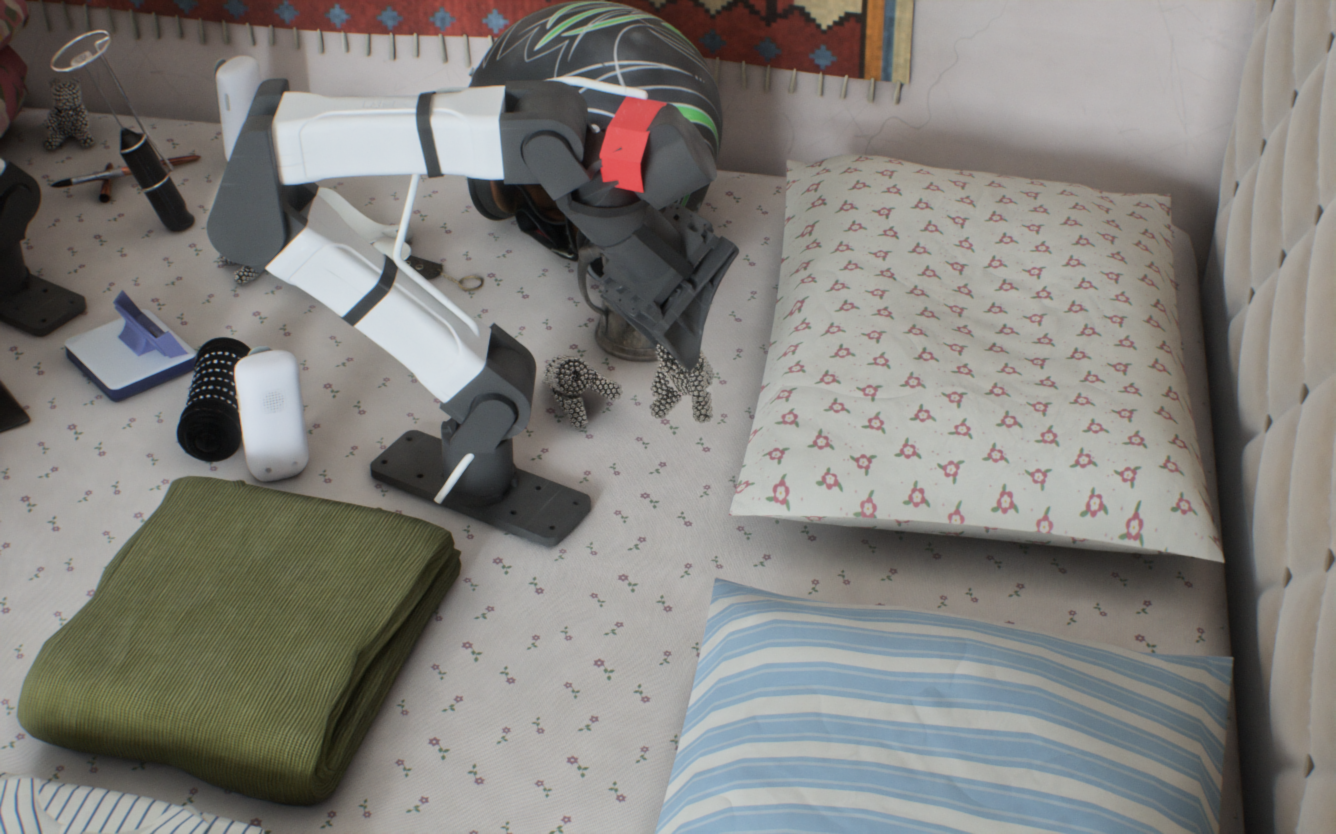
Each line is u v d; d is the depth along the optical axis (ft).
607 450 6.064
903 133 7.496
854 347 5.922
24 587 5.509
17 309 6.550
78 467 5.946
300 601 5.167
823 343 5.967
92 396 6.216
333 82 7.744
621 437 6.120
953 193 6.645
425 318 5.436
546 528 5.708
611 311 6.395
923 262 6.327
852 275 6.258
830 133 7.545
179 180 7.302
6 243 6.435
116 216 7.102
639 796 4.958
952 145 7.494
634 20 6.530
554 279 6.823
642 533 5.757
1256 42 6.533
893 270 6.276
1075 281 6.257
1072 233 6.468
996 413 5.709
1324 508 4.778
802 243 6.570
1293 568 5.124
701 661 5.062
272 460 5.816
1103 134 7.364
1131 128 7.330
